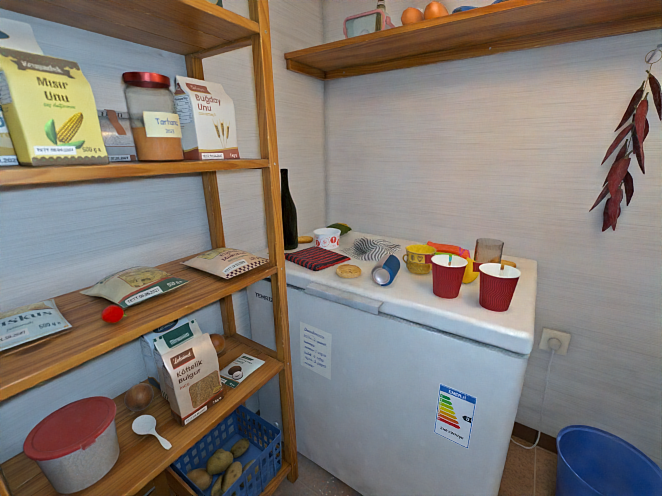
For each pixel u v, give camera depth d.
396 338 0.818
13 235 0.636
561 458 0.987
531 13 0.796
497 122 1.074
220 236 1.022
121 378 0.865
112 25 0.648
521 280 0.888
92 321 0.602
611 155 0.934
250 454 1.162
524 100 1.015
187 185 0.935
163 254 0.908
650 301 0.973
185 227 0.952
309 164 1.413
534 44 0.949
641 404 1.059
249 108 1.080
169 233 0.913
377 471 1.001
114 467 0.663
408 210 1.342
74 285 0.737
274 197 0.821
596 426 1.155
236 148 0.801
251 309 1.153
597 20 0.844
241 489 1.042
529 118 1.021
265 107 0.747
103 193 0.756
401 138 1.275
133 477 0.642
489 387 0.709
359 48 1.060
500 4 0.777
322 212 1.564
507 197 1.118
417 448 0.880
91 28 0.662
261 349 1.051
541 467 1.209
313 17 1.276
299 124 1.311
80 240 0.733
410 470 0.918
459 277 0.759
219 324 1.126
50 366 0.476
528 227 1.106
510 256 1.085
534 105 1.004
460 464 0.811
